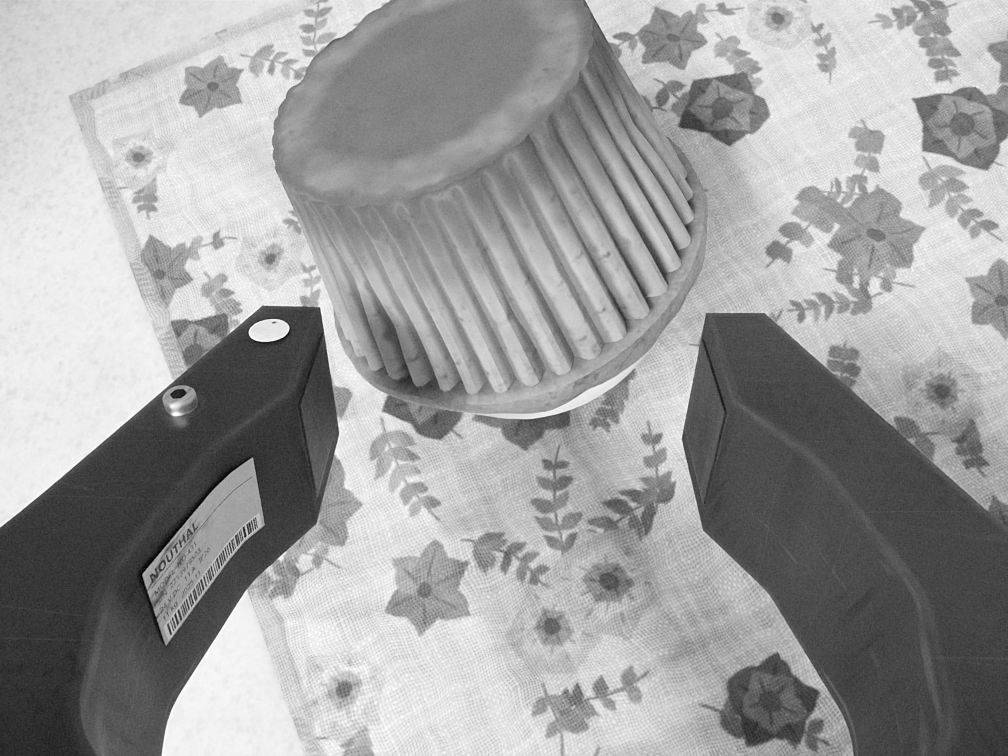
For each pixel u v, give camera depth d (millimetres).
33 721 70
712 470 115
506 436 183
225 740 170
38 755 67
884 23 207
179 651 97
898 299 186
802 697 164
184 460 95
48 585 81
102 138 214
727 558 172
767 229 193
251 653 175
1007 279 186
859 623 92
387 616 174
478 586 174
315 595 176
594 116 119
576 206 121
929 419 178
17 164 215
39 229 209
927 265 188
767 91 204
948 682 73
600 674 168
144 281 201
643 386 184
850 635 94
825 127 200
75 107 218
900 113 200
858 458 96
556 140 115
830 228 192
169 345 196
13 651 75
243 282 199
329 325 194
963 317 184
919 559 84
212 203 206
